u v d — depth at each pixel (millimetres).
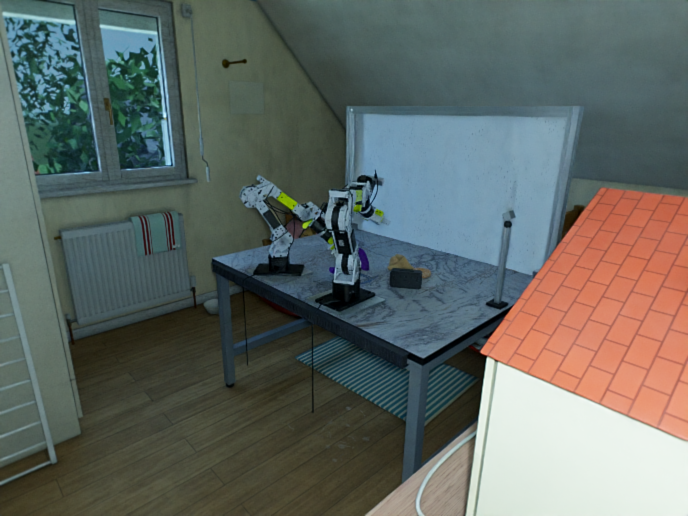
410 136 2325
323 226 1956
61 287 2721
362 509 1656
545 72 2341
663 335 389
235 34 3096
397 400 2274
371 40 2848
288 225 3686
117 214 2844
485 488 490
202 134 3103
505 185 2001
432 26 2488
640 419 343
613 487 386
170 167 3017
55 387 1899
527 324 444
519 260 2029
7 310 1713
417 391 1367
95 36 2546
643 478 367
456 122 2118
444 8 2345
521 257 2018
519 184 1959
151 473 1807
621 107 2271
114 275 2829
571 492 416
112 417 2133
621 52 2029
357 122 2571
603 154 2602
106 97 2656
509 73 2474
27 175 1656
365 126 2531
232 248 3488
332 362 2613
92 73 2578
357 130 2583
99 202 2755
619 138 2442
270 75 3358
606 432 381
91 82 2585
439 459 793
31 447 1789
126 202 2864
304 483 1769
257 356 2680
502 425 457
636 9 1841
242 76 3205
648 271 446
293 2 2944
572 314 436
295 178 3748
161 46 2813
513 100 2626
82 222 2716
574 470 409
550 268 491
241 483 1765
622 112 2293
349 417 2155
